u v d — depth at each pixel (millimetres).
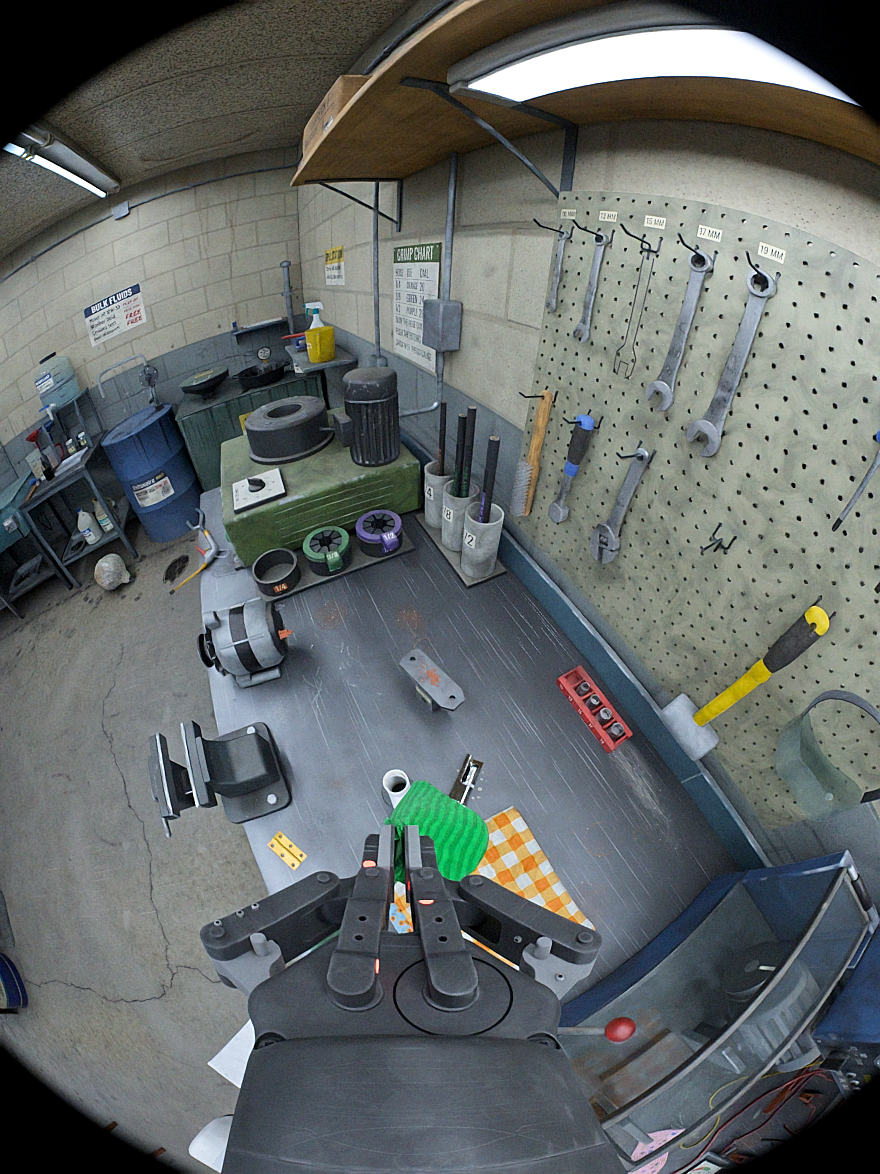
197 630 1740
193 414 1696
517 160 312
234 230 1284
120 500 2115
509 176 349
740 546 355
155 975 596
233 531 740
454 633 762
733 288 215
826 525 244
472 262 556
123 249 906
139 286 1190
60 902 611
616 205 252
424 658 610
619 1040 168
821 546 256
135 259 1024
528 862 470
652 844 493
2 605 1433
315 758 579
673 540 448
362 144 297
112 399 1630
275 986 51
